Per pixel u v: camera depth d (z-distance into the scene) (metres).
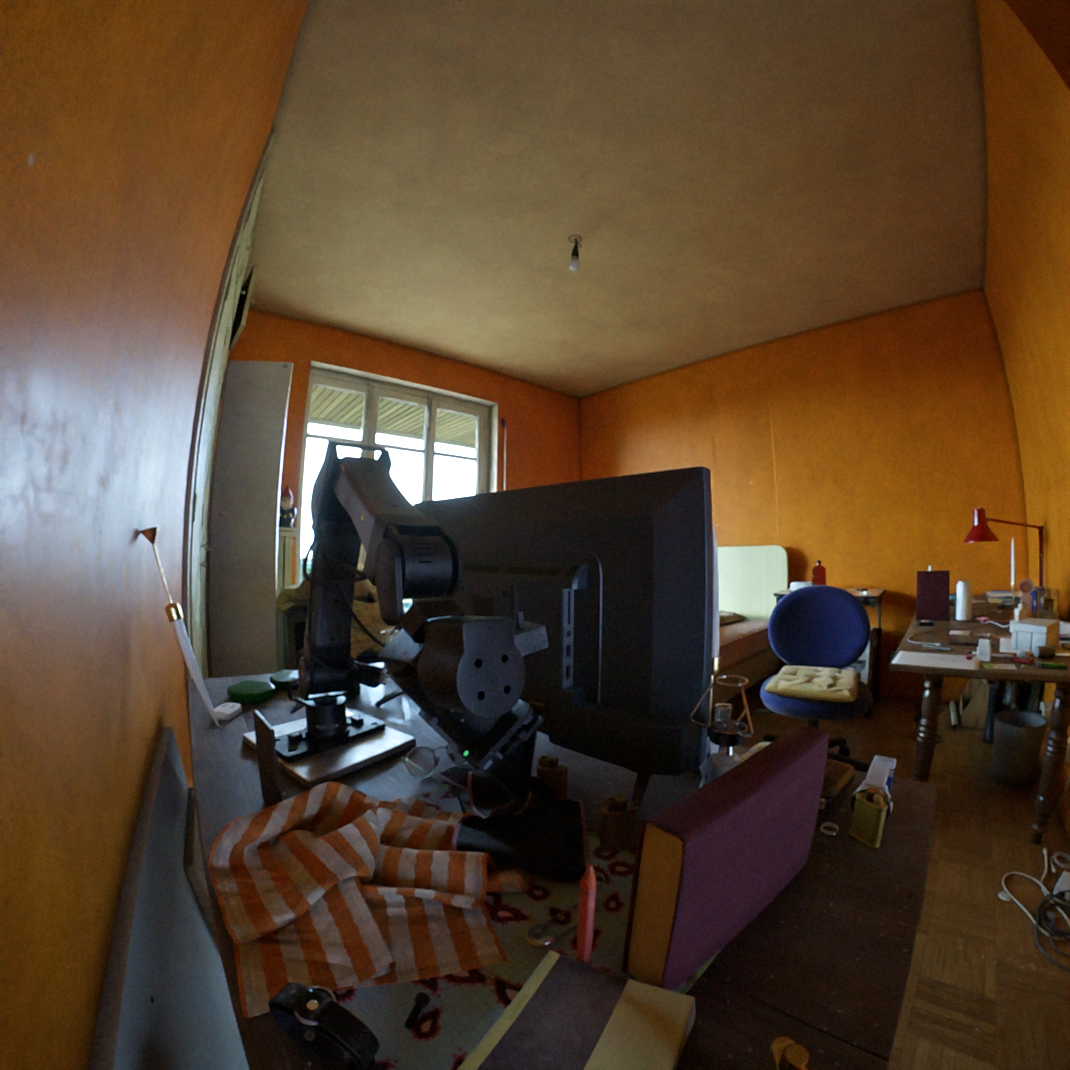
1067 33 0.392
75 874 0.195
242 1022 0.154
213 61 0.349
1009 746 1.163
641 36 1.022
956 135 1.075
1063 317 0.902
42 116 0.120
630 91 1.256
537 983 0.208
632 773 0.555
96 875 0.231
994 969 0.475
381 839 0.374
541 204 1.928
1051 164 0.646
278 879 0.289
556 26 1.007
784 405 3.143
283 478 2.849
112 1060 0.120
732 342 3.334
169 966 0.267
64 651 0.263
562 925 0.280
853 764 1.461
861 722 2.093
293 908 0.248
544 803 0.469
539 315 3.071
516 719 0.360
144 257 0.381
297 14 0.759
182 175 0.425
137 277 0.376
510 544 0.691
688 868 0.208
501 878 0.320
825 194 1.623
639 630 0.523
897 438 2.485
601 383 4.422
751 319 2.934
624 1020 0.174
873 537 2.589
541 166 1.674
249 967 0.198
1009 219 1.131
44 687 0.218
